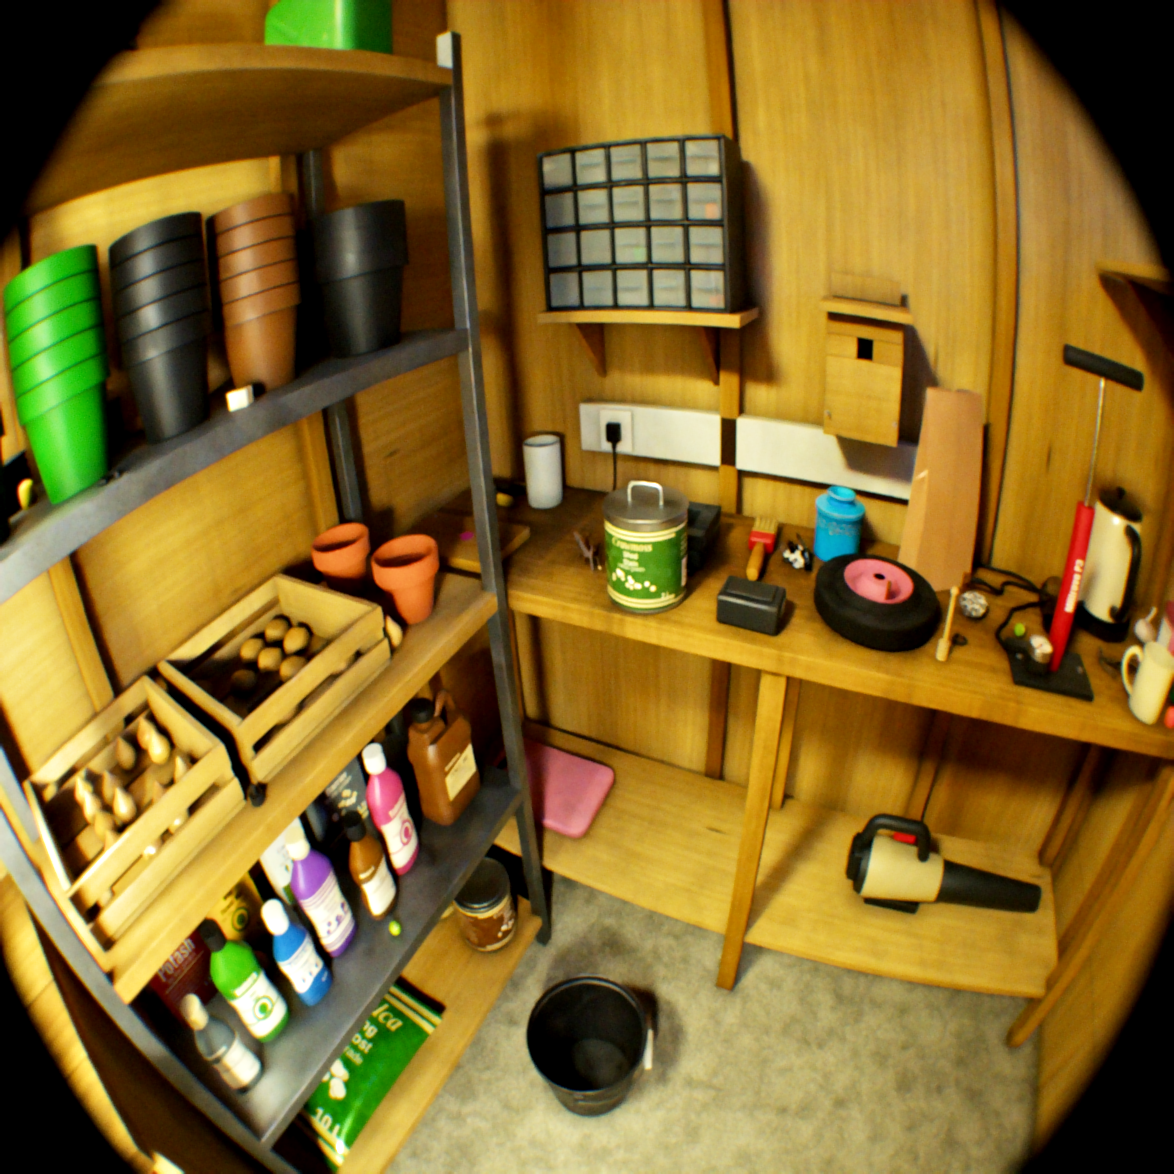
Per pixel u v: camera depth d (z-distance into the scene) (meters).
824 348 1.140
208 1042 0.619
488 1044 1.273
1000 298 0.868
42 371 0.359
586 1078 1.188
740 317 1.017
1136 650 0.643
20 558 0.333
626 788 1.669
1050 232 0.771
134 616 0.805
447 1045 1.159
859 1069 1.090
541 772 1.703
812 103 0.927
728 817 1.545
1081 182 0.677
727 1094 1.117
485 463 0.993
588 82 1.114
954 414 0.900
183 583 0.899
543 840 1.537
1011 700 0.742
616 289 1.113
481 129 1.274
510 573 1.183
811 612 0.994
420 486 1.483
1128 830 0.800
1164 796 0.614
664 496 1.034
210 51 0.376
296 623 1.011
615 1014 1.212
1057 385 0.887
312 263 0.726
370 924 0.987
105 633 0.750
